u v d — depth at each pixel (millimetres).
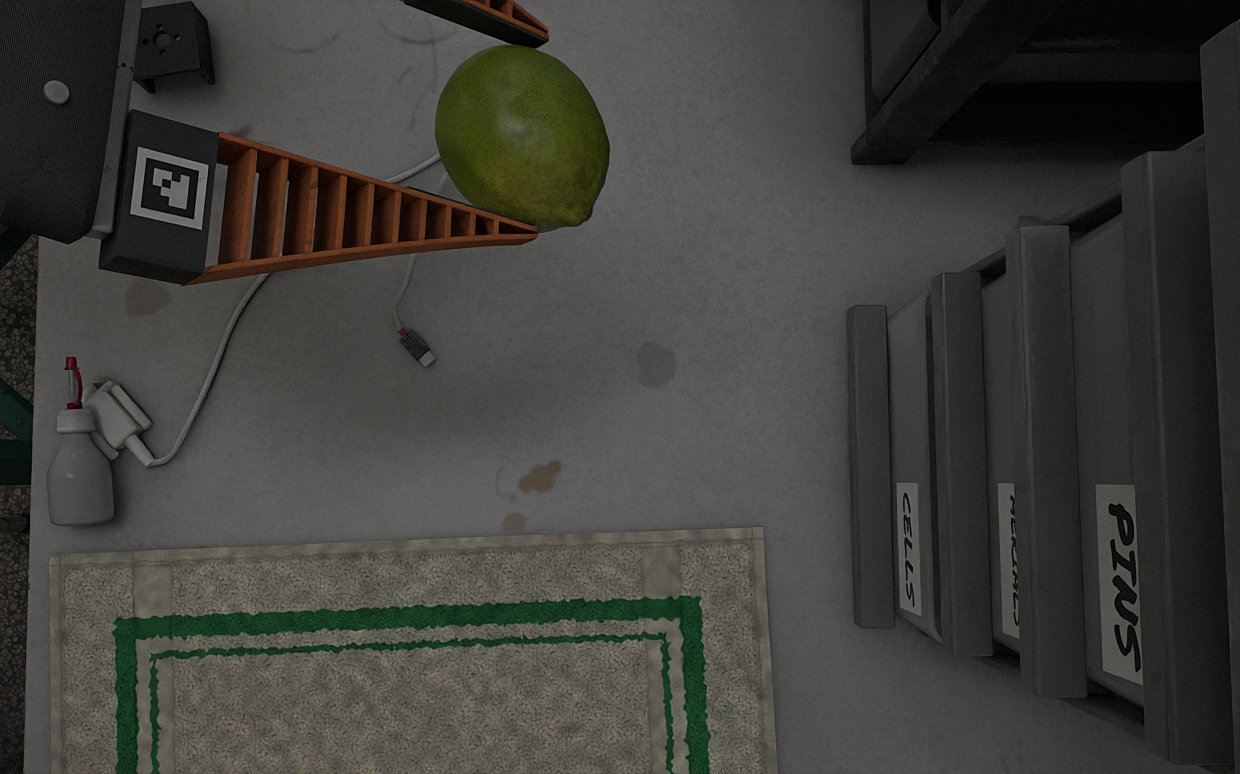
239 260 285
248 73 652
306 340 640
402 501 633
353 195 320
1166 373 320
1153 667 324
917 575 554
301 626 623
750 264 644
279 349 640
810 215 647
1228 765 322
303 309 642
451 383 638
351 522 632
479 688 621
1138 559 333
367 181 312
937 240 646
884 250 645
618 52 654
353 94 651
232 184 298
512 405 638
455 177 356
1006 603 485
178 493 633
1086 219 423
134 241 267
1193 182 325
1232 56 233
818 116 651
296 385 638
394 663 622
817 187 648
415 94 652
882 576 604
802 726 624
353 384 638
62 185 255
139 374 638
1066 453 416
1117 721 390
